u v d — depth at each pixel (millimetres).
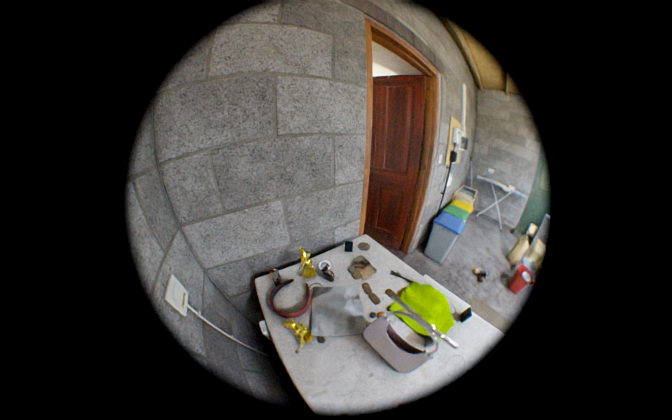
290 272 547
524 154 1324
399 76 1023
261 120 391
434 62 710
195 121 268
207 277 421
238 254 503
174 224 299
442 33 634
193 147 294
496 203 1973
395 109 1201
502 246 1482
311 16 271
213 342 221
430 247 1568
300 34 303
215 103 284
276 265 631
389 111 1246
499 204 2085
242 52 248
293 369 220
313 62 384
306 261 499
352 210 775
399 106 1166
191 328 173
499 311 662
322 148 551
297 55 344
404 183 1435
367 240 736
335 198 681
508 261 1179
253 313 656
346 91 501
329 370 227
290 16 240
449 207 1715
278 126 429
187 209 337
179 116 227
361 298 448
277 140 447
